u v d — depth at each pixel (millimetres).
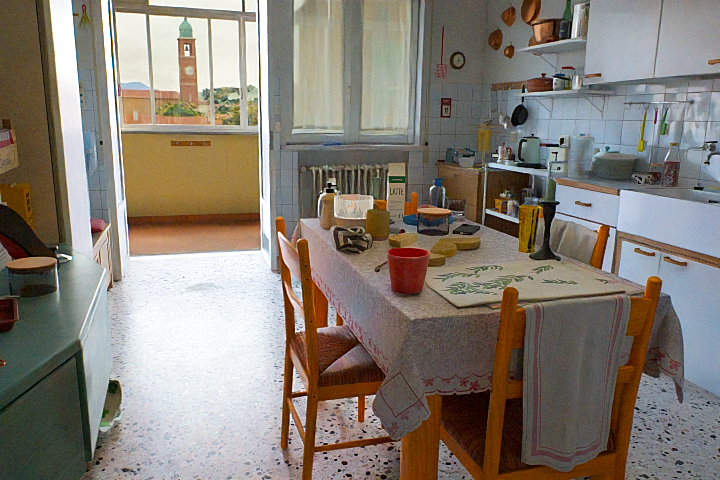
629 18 2958
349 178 5001
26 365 1127
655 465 1989
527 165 4088
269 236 4365
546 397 1199
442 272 1519
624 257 2922
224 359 2786
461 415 1427
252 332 3139
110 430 2110
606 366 1212
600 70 3181
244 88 6267
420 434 1290
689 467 1981
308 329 1598
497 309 1266
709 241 2417
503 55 4735
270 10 3975
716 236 2383
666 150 3162
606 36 3124
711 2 2498
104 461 1955
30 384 1095
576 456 1225
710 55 2515
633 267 2865
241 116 6321
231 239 5468
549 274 1532
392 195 2311
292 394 2023
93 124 4221
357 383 1686
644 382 2622
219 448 2043
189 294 3779
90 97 4177
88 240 2691
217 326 3218
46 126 2093
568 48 3798
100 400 1547
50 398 1164
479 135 4836
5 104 2040
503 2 4698
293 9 4570
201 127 6186
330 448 1707
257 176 6448
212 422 2215
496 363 1179
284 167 4709
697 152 2971
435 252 1714
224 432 2147
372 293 1425
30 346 1219
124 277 4142
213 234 5681
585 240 1924
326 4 4616
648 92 3266
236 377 2598
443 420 1436
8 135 1793
